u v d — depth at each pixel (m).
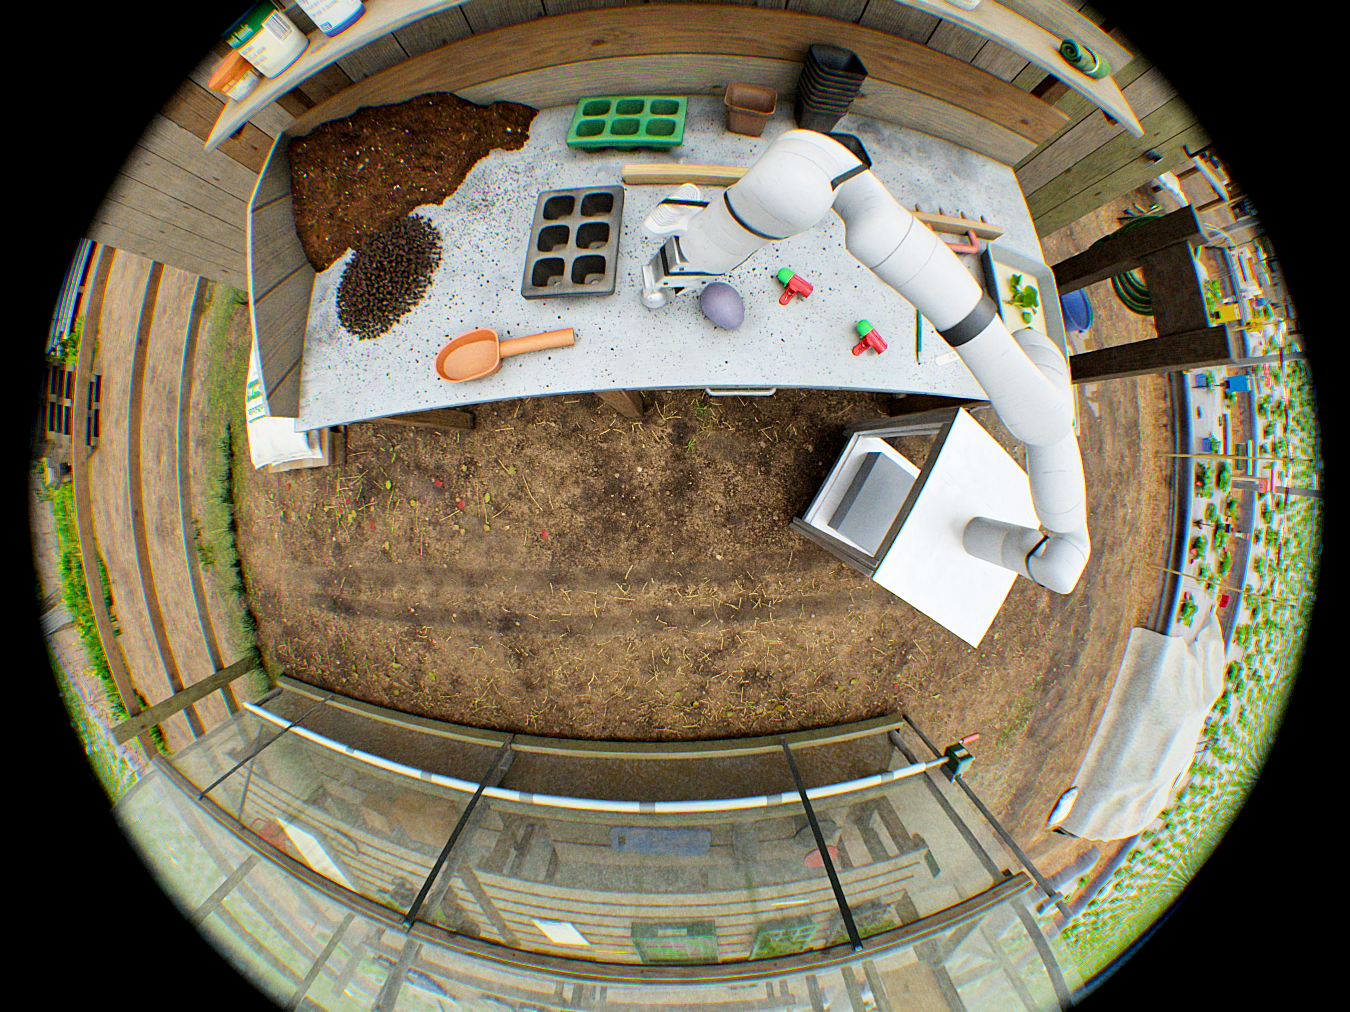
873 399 1.493
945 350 0.637
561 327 0.636
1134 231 0.505
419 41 0.344
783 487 1.523
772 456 1.512
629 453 1.511
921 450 1.510
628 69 0.497
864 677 1.594
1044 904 0.399
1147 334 1.395
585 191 0.554
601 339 0.638
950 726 1.632
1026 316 0.603
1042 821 1.775
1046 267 0.567
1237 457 0.779
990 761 1.669
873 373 0.642
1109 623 1.602
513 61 0.422
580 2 0.357
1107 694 1.657
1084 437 1.497
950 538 0.800
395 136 0.475
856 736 1.489
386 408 0.645
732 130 0.588
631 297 0.632
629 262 0.626
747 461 1.515
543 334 0.607
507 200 0.609
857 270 0.625
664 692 1.594
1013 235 0.607
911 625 1.575
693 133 0.598
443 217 0.611
